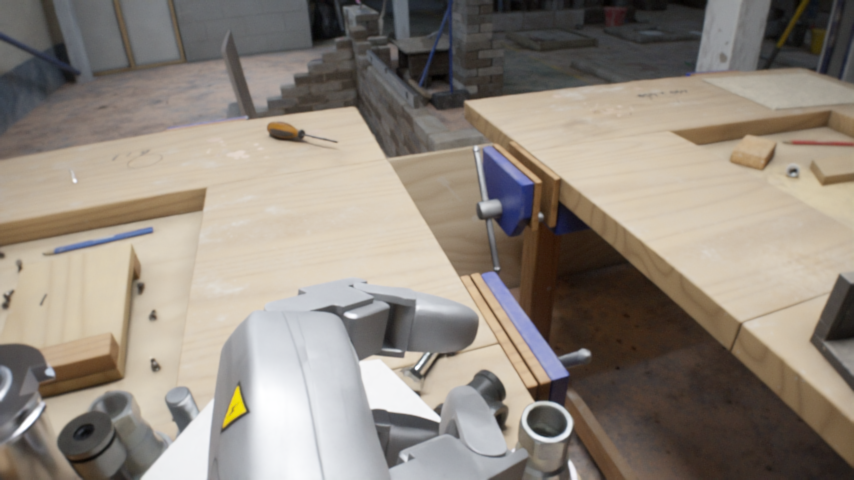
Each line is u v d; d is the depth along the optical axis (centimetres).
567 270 197.1
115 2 521.8
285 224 71.7
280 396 11.9
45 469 32.3
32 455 31.0
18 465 30.2
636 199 75.0
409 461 14.5
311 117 112.7
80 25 526.0
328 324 15.4
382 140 319.2
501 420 40.9
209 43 572.2
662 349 163.3
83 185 86.2
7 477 30.1
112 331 55.8
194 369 48.0
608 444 114.2
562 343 167.5
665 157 88.1
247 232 70.1
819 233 65.3
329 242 67.2
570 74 466.3
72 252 75.4
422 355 46.5
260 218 73.4
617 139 95.9
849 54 237.2
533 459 31.8
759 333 49.6
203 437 33.9
